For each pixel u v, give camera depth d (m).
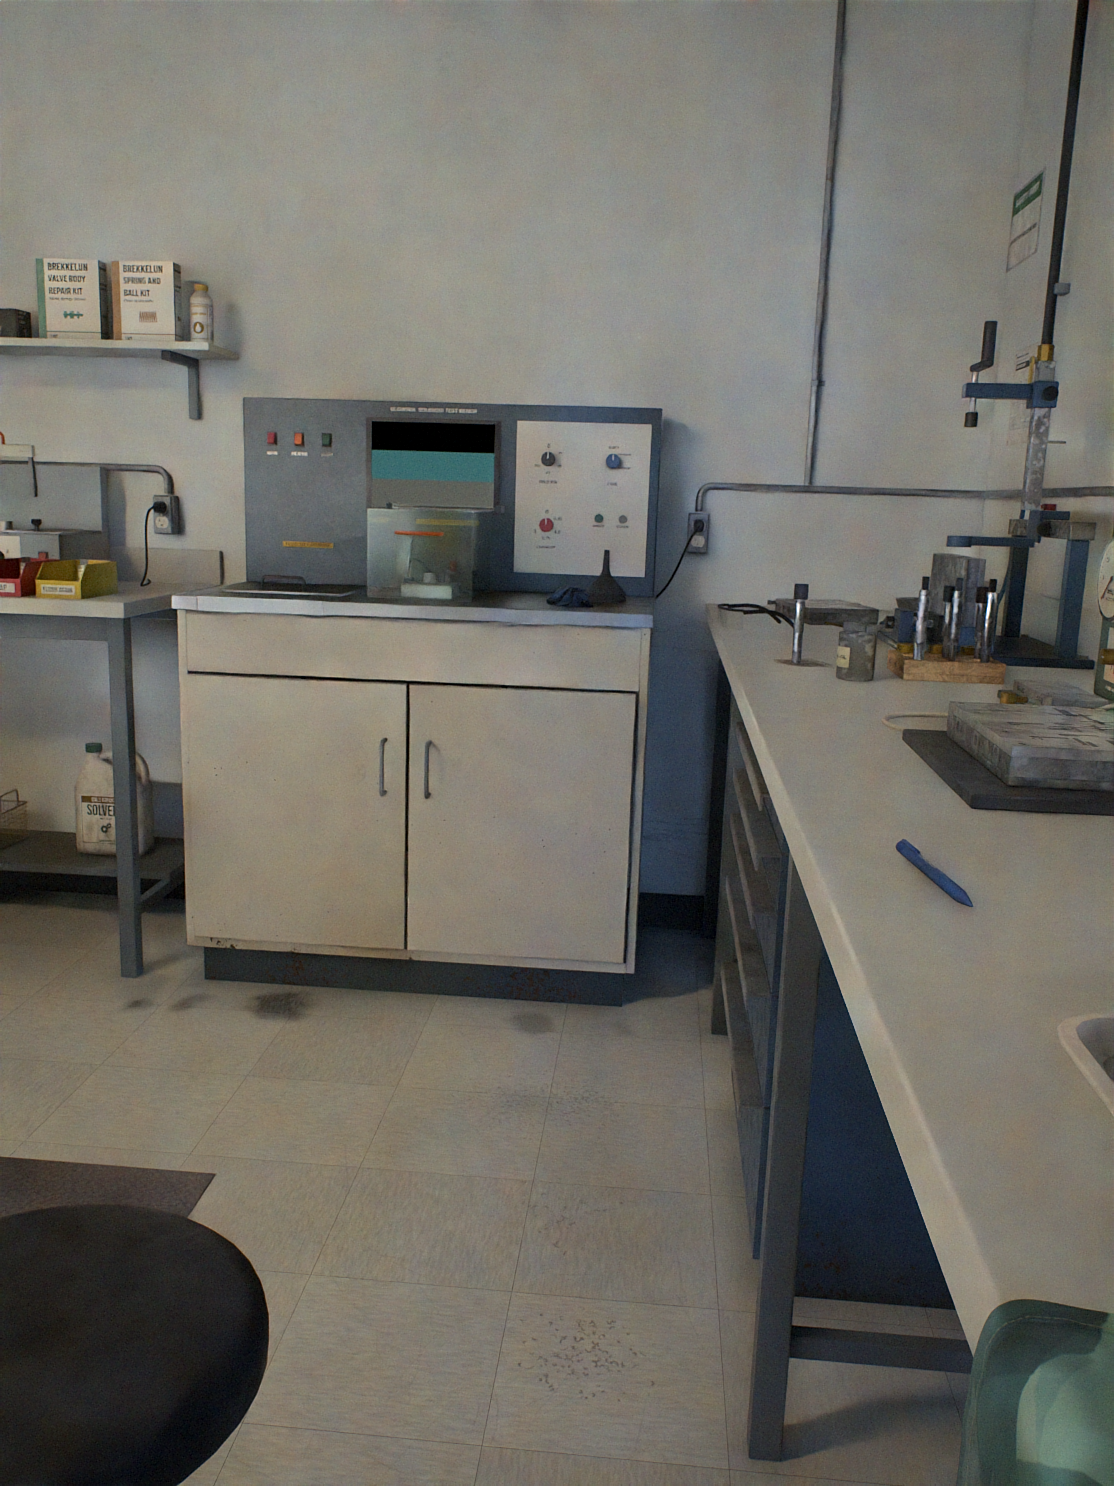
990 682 1.865
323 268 3.139
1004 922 0.780
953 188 2.972
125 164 3.133
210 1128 2.260
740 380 3.102
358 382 3.188
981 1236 0.440
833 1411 1.603
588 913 2.762
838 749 1.322
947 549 3.138
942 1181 0.480
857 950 0.722
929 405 3.074
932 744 1.292
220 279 3.168
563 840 2.734
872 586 3.173
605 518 3.057
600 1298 1.814
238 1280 0.942
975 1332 0.425
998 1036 0.609
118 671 2.789
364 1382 1.627
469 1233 1.964
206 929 2.853
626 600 2.965
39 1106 2.319
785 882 1.714
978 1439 0.395
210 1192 2.054
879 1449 1.540
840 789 1.134
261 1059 2.540
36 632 2.797
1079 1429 0.342
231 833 2.801
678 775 3.316
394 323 3.150
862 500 3.133
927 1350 1.474
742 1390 1.635
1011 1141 0.508
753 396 3.107
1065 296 2.542
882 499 3.128
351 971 2.904
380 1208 2.024
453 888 2.779
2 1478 0.749
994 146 2.946
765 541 3.175
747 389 3.105
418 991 2.899
